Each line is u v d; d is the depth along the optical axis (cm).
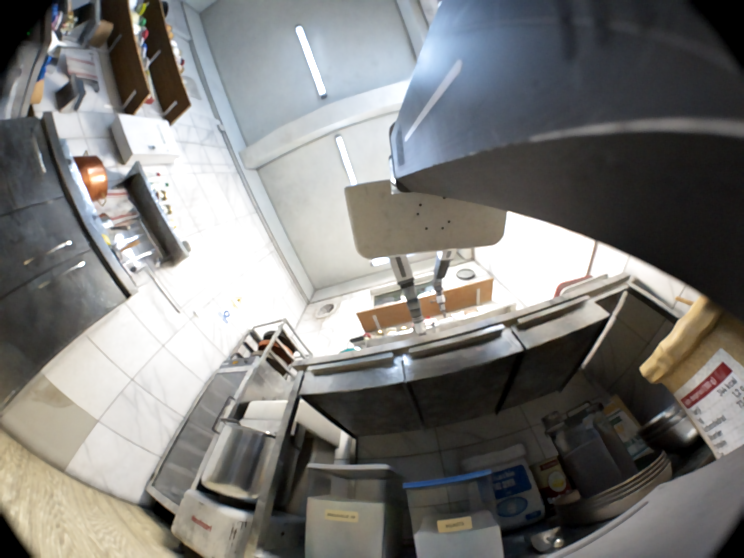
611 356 68.6
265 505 34.5
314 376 75.3
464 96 7.3
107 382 49.2
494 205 12.7
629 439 36.3
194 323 116.6
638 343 51.1
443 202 56.6
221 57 130.5
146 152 72.7
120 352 60.8
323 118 178.9
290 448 66.9
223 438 56.8
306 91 176.9
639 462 21.9
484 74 5.2
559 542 12.8
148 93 53.8
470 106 7.2
